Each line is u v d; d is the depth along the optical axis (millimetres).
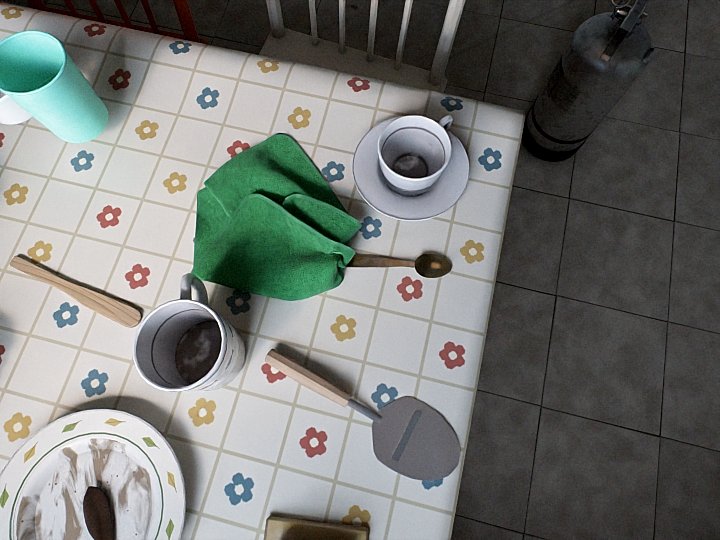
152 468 451
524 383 1205
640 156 1389
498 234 532
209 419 477
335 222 506
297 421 475
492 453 1157
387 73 941
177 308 436
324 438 470
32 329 504
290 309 509
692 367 1212
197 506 453
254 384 486
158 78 592
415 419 472
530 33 1519
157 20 1547
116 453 464
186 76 591
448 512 451
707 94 1448
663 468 1143
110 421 461
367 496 455
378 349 495
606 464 1147
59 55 493
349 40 1518
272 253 511
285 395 483
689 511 1116
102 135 572
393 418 474
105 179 555
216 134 572
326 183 549
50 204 547
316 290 496
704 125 1417
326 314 507
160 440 455
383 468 462
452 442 467
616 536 1102
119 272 522
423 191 543
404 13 829
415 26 1531
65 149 567
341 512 451
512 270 1291
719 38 1508
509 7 1551
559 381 1205
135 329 504
